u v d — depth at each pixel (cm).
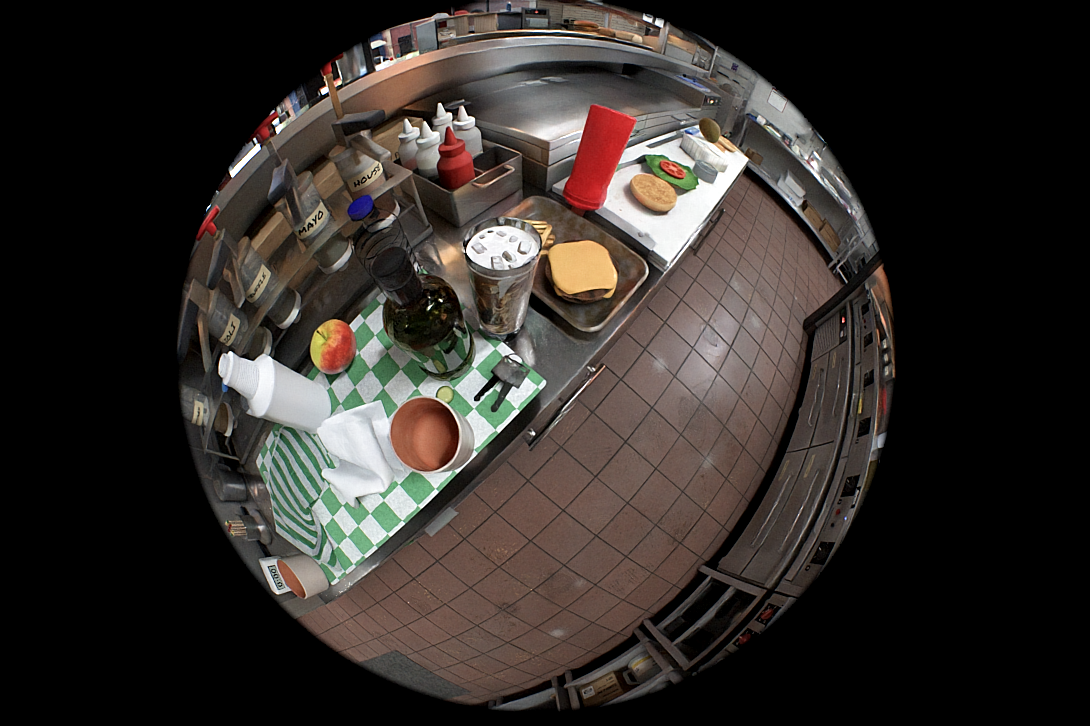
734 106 80.6
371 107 33.9
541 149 41.7
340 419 30.6
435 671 65.7
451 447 34.5
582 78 60.2
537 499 114.6
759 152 195.9
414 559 101.1
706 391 131.0
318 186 36.4
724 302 149.0
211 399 20.6
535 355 39.2
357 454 28.6
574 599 96.3
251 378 19.1
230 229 23.3
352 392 36.4
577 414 127.2
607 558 104.4
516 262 26.9
